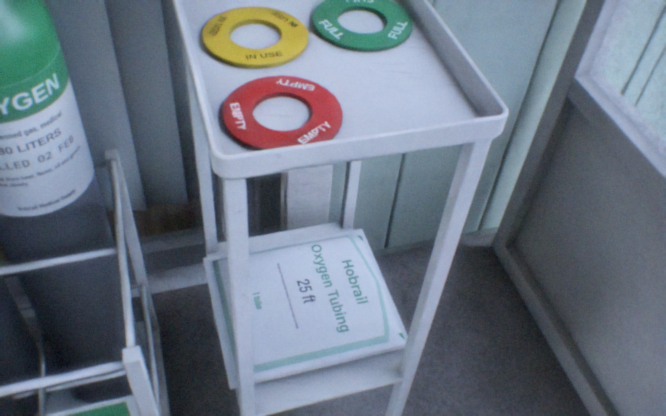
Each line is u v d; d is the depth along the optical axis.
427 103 0.534
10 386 0.569
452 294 1.147
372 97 0.534
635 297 0.890
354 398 1.000
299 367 0.787
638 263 0.873
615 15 0.841
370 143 0.474
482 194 1.145
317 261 0.874
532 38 0.913
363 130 0.505
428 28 0.607
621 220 0.892
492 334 1.096
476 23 0.864
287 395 0.776
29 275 0.701
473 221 1.197
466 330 1.098
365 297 0.841
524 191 1.084
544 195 1.063
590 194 0.948
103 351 0.828
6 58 0.511
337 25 0.596
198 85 0.497
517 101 0.998
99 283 0.747
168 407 0.933
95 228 0.698
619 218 0.895
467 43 0.885
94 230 0.698
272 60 0.551
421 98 0.538
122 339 0.845
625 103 0.872
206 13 0.604
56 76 0.563
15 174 0.588
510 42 0.906
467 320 1.112
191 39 0.573
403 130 0.477
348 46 0.575
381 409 0.991
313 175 0.964
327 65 0.561
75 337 0.788
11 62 0.516
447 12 0.838
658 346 0.863
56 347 0.818
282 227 1.068
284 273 0.857
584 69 0.904
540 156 1.022
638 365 0.908
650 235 0.843
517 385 1.034
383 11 0.618
